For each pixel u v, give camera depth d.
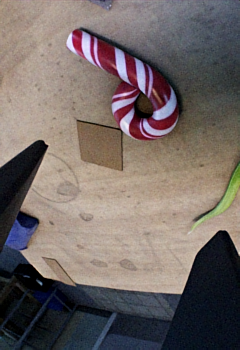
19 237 0.385
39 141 0.062
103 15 0.163
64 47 0.191
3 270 3.764
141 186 0.245
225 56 0.149
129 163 0.235
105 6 0.159
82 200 0.294
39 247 0.419
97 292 2.666
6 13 0.188
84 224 0.320
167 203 0.244
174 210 0.246
